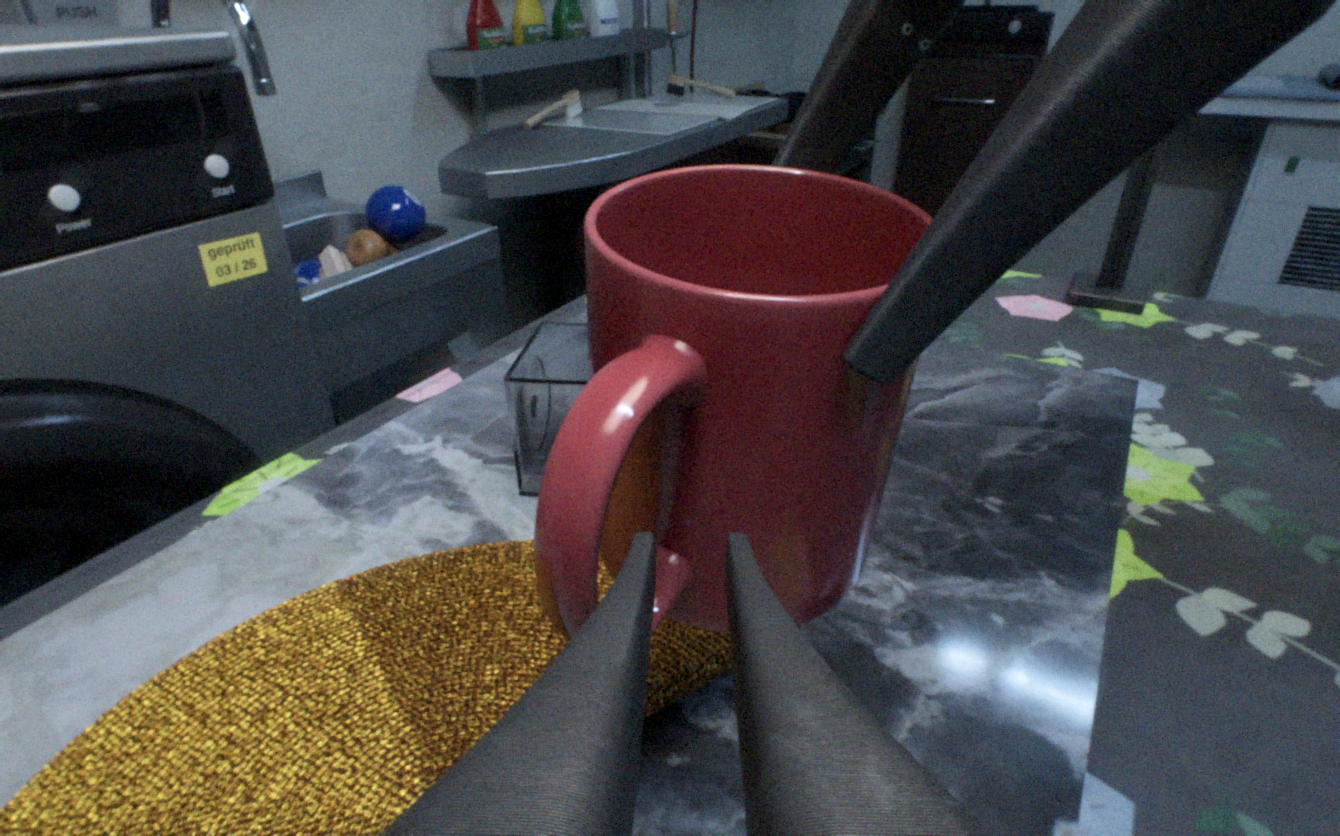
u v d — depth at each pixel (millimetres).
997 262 137
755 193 209
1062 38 123
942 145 2707
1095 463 459
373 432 505
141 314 557
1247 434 488
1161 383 549
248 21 931
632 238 201
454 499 438
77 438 498
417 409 532
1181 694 314
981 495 433
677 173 201
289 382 676
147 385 573
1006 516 416
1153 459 465
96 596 374
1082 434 488
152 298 560
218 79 559
